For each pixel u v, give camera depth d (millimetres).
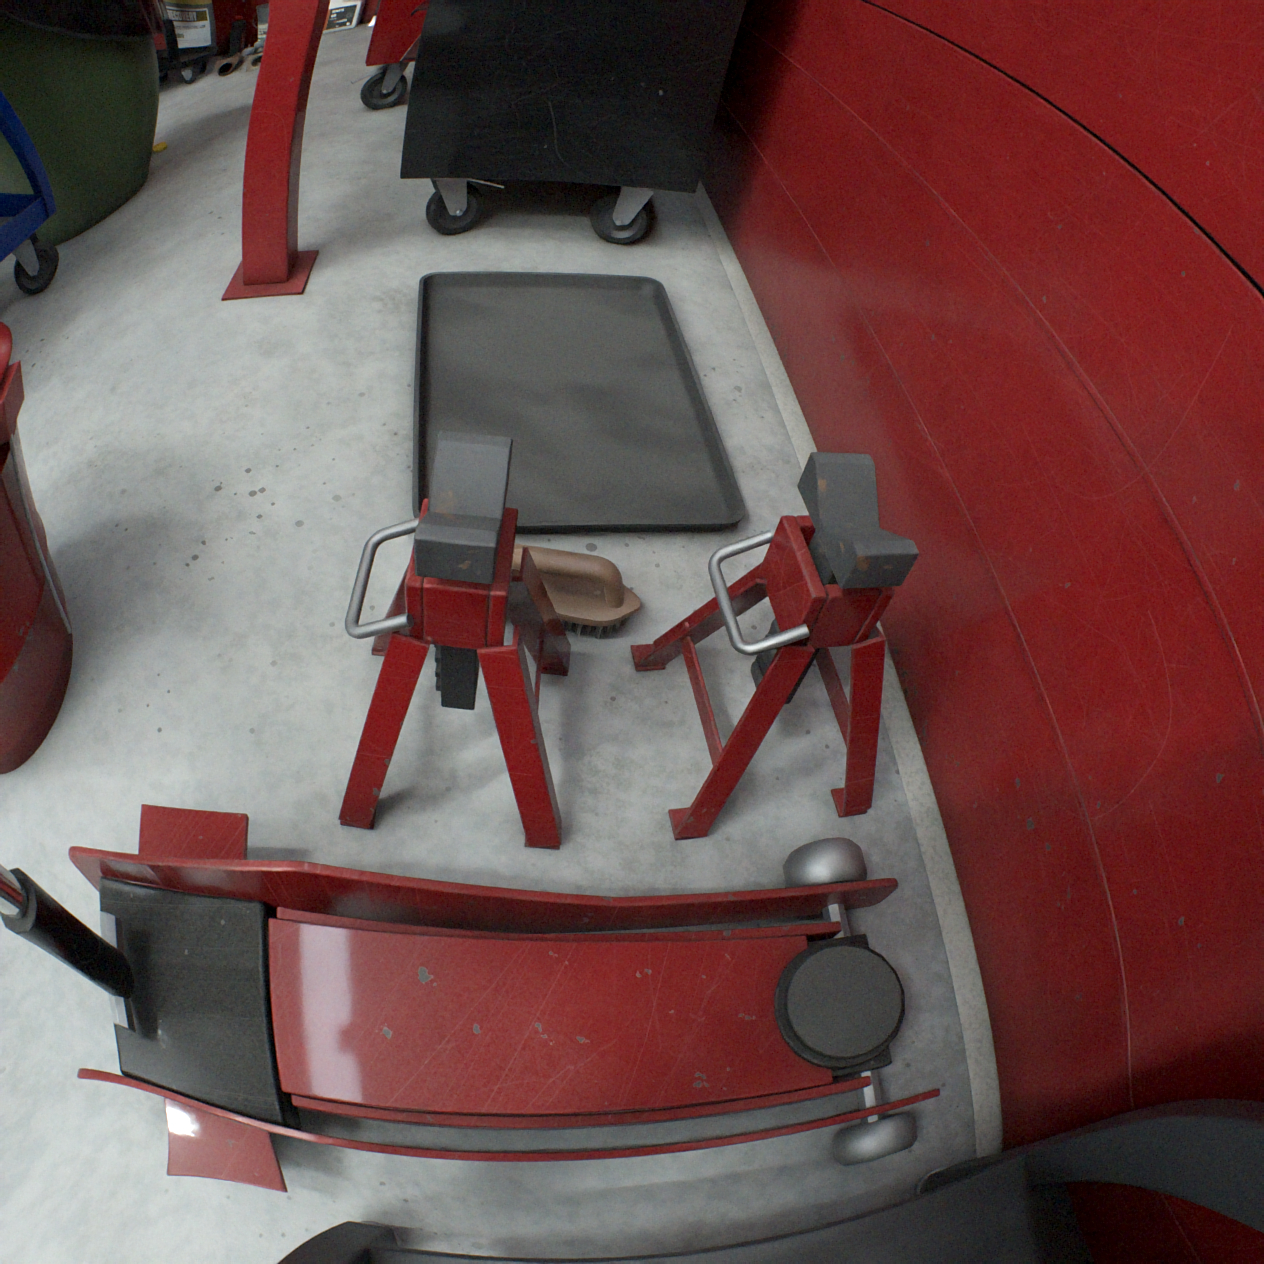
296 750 735
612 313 1236
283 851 673
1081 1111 475
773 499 1046
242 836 585
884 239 899
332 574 863
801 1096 549
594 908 611
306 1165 485
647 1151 492
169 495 888
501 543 588
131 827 645
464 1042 493
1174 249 437
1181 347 462
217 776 700
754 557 980
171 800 674
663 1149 497
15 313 1102
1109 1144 330
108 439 927
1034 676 665
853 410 1006
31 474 866
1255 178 332
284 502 911
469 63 1015
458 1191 511
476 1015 509
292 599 834
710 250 1430
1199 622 470
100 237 1290
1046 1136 509
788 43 1106
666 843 747
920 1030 664
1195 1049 369
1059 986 577
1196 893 433
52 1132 430
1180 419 477
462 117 1096
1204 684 461
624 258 1359
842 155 982
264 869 507
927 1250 360
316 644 808
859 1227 380
